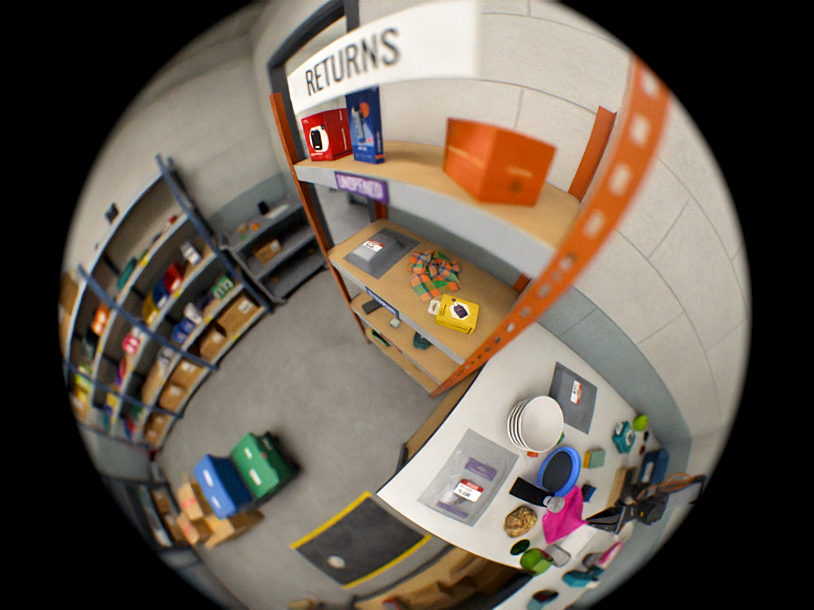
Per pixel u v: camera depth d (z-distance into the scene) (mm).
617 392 424
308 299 1800
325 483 947
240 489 544
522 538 222
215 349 1296
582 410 389
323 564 488
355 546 651
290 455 1036
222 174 795
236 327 1427
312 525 723
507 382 510
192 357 1027
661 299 183
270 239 1391
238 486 552
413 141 451
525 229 165
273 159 1076
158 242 457
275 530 614
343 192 3203
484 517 296
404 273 637
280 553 462
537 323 614
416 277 589
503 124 263
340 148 325
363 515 822
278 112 235
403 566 548
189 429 933
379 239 671
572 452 344
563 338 558
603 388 448
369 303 1013
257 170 1033
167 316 872
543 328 602
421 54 63
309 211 514
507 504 308
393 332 939
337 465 1033
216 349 1307
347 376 1398
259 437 889
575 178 236
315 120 248
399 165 275
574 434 387
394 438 1155
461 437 436
